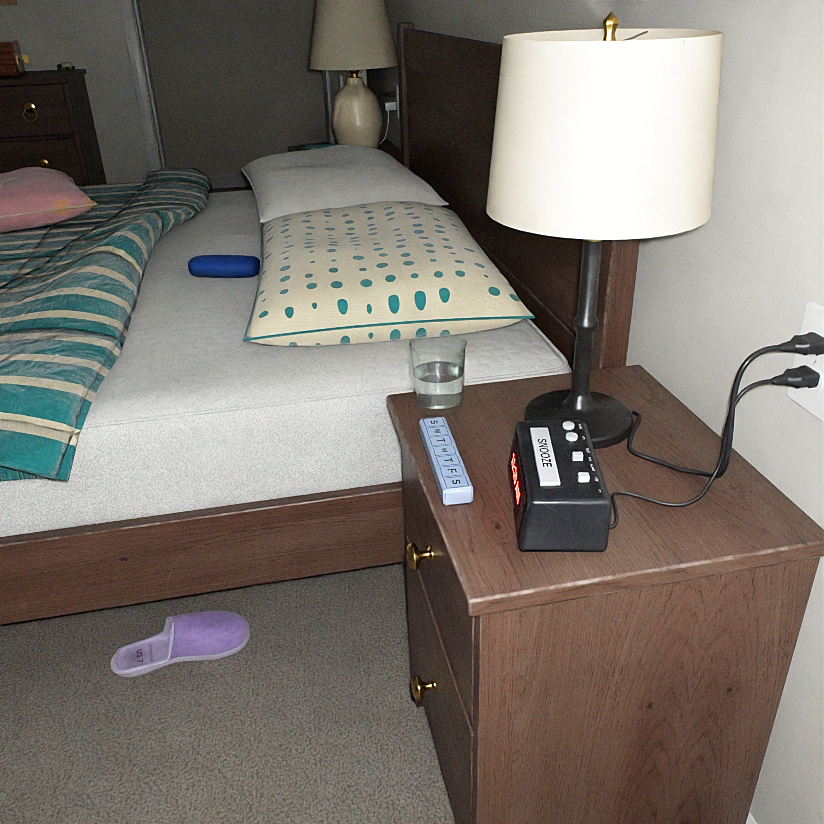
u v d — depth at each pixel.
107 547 1.190
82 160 3.277
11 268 1.677
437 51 1.983
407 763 1.240
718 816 1.013
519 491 0.810
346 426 1.215
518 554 0.787
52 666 1.444
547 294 1.439
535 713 0.844
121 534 1.185
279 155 2.237
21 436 1.027
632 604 0.796
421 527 1.033
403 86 2.426
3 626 1.540
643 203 0.767
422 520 1.018
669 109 0.736
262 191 1.959
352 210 1.639
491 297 1.252
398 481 1.286
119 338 1.304
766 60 0.840
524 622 0.776
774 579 0.822
